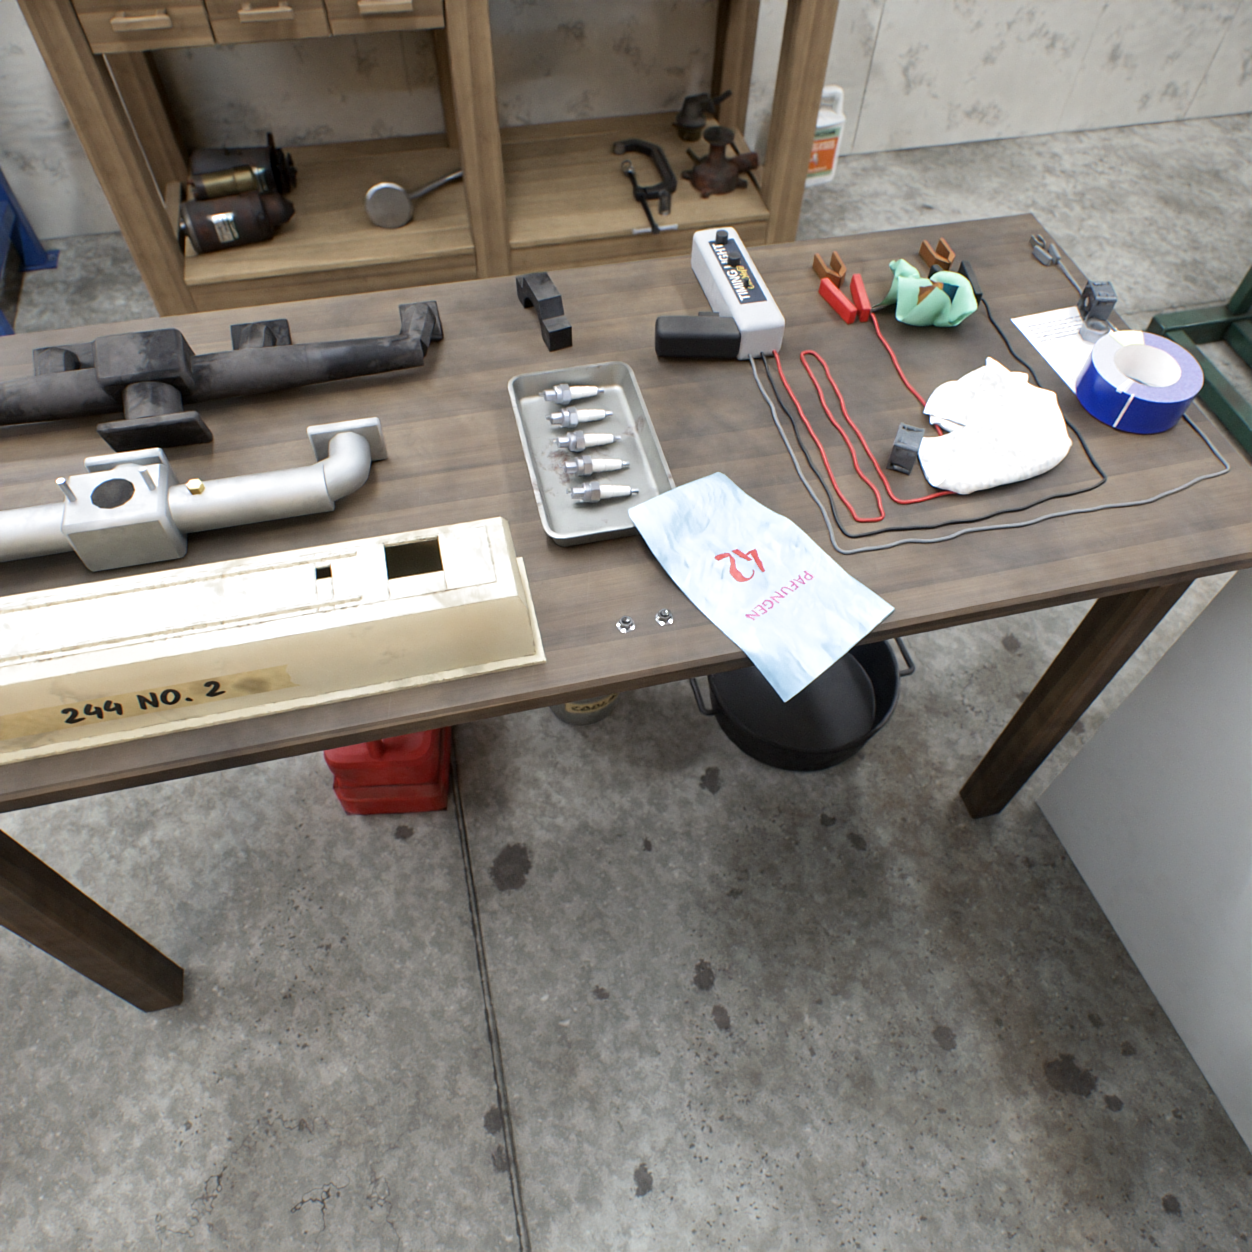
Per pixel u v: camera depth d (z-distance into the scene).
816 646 0.929
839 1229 1.323
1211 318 2.444
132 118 2.338
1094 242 2.763
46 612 0.807
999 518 1.033
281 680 0.844
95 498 0.919
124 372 1.009
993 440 1.066
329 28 1.891
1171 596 1.157
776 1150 1.378
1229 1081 1.397
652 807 1.687
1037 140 3.096
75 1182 1.331
